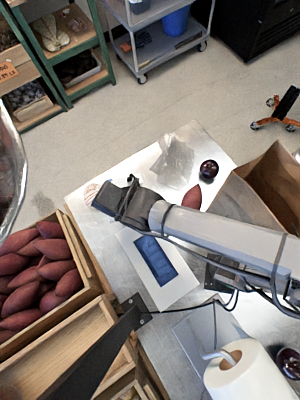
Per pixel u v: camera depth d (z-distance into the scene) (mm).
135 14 1517
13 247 659
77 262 626
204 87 1915
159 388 564
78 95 1865
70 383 179
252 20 1653
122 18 1518
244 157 1669
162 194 707
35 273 636
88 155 1743
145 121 1826
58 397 159
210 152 750
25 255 674
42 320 564
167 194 707
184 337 565
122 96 1927
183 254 642
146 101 1895
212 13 1742
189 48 1898
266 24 1653
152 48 1895
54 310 570
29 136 1834
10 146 211
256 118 1781
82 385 191
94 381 211
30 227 719
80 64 1804
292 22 1835
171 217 332
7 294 653
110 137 1790
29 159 1758
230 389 267
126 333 380
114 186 409
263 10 1550
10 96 1794
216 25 1967
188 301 599
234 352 330
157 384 567
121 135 1791
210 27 1846
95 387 207
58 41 1518
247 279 410
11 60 1362
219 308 583
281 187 475
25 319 582
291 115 1774
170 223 328
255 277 270
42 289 653
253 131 1742
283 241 243
